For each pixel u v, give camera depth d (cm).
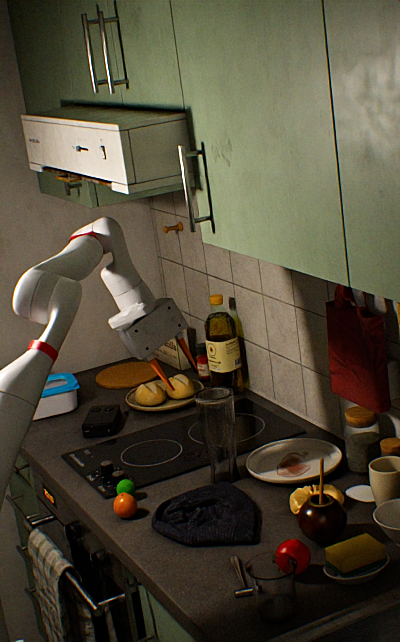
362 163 149.7
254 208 182.1
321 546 194.2
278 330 254.7
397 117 139.9
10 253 292.1
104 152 201.3
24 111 285.7
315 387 245.1
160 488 226.5
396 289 149.9
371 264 154.0
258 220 181.9
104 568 224.1
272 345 259.5
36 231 294.1
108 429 257.4
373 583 180.0
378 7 137.7
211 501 213.6
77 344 306.6
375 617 171.7
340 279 162.7
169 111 203.8
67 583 246.7
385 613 172.5
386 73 139.7
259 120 173.0
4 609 313.6
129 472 235.0
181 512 209.2
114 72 223.3
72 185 258.4
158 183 198.3
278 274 247.7
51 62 257.4
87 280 303.9
